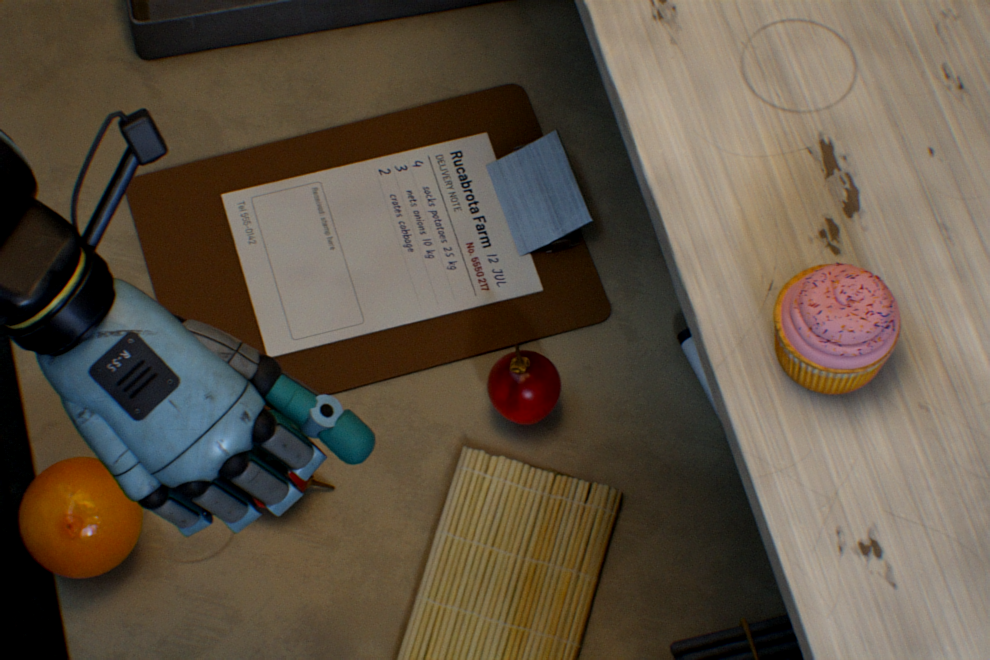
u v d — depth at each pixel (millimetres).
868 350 1116
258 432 1277
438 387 1693
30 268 1227
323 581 1616
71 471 1566
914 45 1258
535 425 1679
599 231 1761
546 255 1746
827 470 1131
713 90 1241
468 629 1591
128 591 1610
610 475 1660
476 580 1609
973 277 1186
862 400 1150
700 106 1236
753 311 1174
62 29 1847
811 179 1214
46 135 1797
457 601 1601
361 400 1687
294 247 1744
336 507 1644
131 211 1761
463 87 1825
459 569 1613
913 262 1190
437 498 1649
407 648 1583
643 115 1233
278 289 1725
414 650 1581
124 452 1275
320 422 1302
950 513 1120
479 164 1783
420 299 1723
